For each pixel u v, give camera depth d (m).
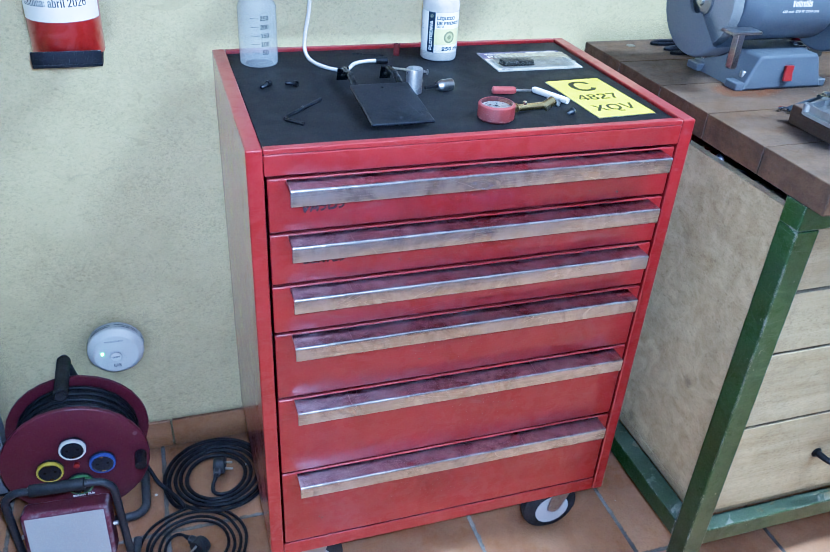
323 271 1.096
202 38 1.352
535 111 1.159
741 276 1.263
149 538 1.573
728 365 1.319
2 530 1.569
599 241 1.223
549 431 1.406
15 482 1.492
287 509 1.325
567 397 1.393
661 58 1.483
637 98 1.235
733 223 1.266
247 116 1.065
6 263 1.456
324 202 1.000
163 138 1.423
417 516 1.441
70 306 1.541
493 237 1.113
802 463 1.454
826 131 1.147
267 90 1.173
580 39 1.576
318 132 1.043
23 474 1.486
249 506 1.655
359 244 1.050
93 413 1.466
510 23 1.512
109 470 1.528
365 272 1.118
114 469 1.546
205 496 1.661
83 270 1.510
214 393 1.761
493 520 1.659
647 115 1.171
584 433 1.408
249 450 1.783
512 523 1.655
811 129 1.173
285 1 1.362
